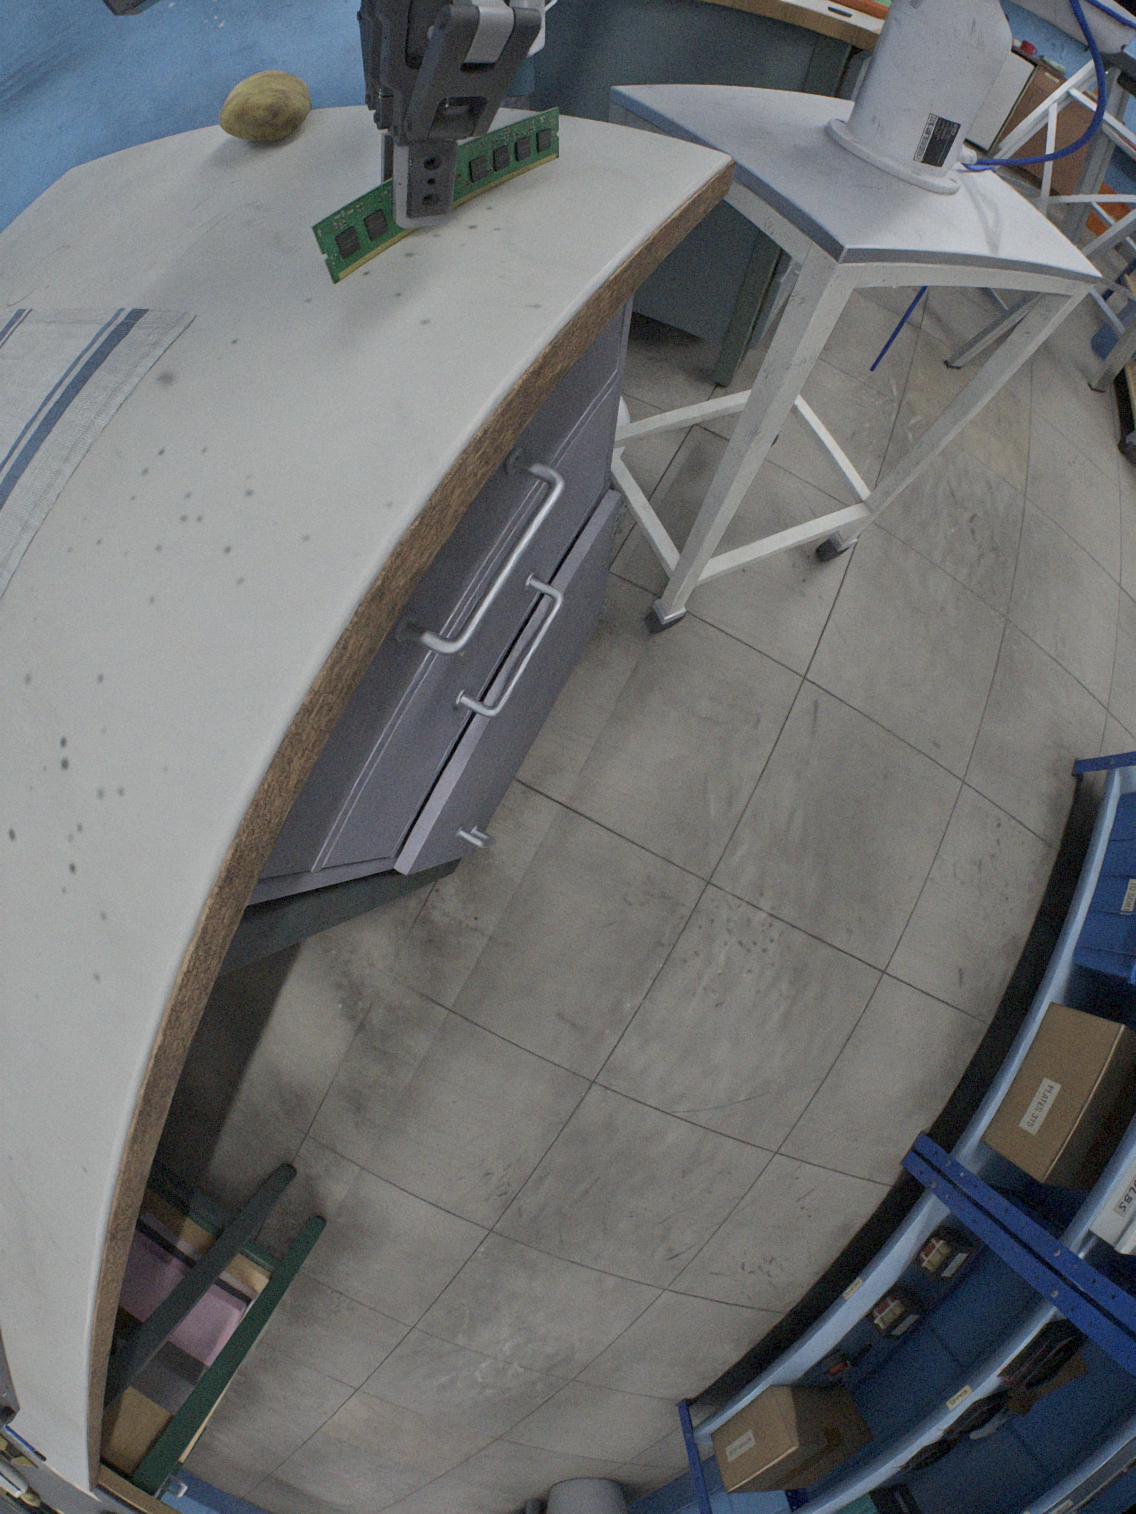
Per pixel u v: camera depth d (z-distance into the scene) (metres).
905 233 0.220
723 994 0.916
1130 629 0.984
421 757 0.428
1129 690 0.966
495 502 0.301
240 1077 0.902
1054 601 0.990
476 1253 0.858
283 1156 0.883
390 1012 0.918
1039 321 0.329
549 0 0.295
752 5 0.217
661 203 0.162
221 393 0.152
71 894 0.134
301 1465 0.718
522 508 0.347
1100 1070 0.559
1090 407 1.068
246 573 0.144
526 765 0.962
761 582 0.994
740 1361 0.802
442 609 0.316
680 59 0.365
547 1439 0.768
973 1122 0.757
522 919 0.934
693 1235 0.858
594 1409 0.787
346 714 0.267
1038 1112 0.639
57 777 0.138
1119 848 0.750
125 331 0.158
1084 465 1.038
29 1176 0.121
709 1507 0.425
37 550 0.148
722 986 0.917
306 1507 0.659
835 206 0.222
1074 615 0.986
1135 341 0.773
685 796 0.953
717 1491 0.594
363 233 0.145
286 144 0.179
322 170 0.171
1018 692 0.967
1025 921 0.914
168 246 0.168
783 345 0.327
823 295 0.261
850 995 0.910
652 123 0.257
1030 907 0.917
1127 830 0.743
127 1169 0.129
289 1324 0.822
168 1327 0.377
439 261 0.158
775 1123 0.884
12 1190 0.120
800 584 0.993
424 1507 0.694
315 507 0.146
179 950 0.133
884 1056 0.894
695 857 0.942
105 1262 0.121
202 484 0.148
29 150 0.150
